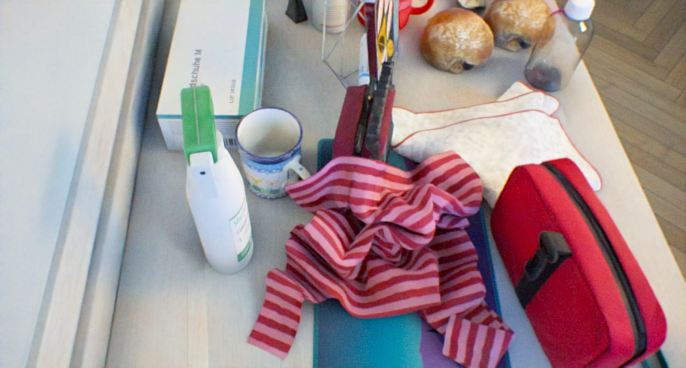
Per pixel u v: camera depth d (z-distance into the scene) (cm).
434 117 75.6
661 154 185.2
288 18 87.9
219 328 59.2
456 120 73.9
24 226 41.9
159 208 67.7
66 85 50.6
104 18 61.7
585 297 48.2
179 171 70.9
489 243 65.1
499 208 61.6
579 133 74.6
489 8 83.8
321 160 71.7
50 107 47.1
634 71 207.4
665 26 221.8
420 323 59.3
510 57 82.9
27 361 41.6
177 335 58.7
